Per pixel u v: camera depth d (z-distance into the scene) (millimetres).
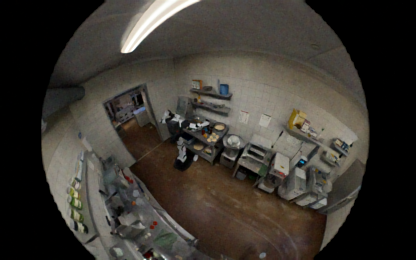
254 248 852
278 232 976
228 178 2312
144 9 153
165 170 2506
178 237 732
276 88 1296
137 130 4072
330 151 845
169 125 1817
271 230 1080
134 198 1076
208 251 694
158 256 433
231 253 864
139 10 143
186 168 2494
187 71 2300
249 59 1308
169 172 2462
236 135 2324
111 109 3560
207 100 2455
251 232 1177
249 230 1224
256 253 737
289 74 1006
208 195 1981
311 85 807
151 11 175
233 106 2086
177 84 2808
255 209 1586
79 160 498
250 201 1764
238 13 282
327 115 756
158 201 1793
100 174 1111
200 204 1810
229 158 2269
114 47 433
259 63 1244
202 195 1984
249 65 1378
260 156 1908
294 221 1017
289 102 1249
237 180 2245
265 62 1167
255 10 200
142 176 2281
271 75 1234
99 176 987
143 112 4047
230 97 2010
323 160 1023
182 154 2456
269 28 360
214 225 1418
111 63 854
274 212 1405
